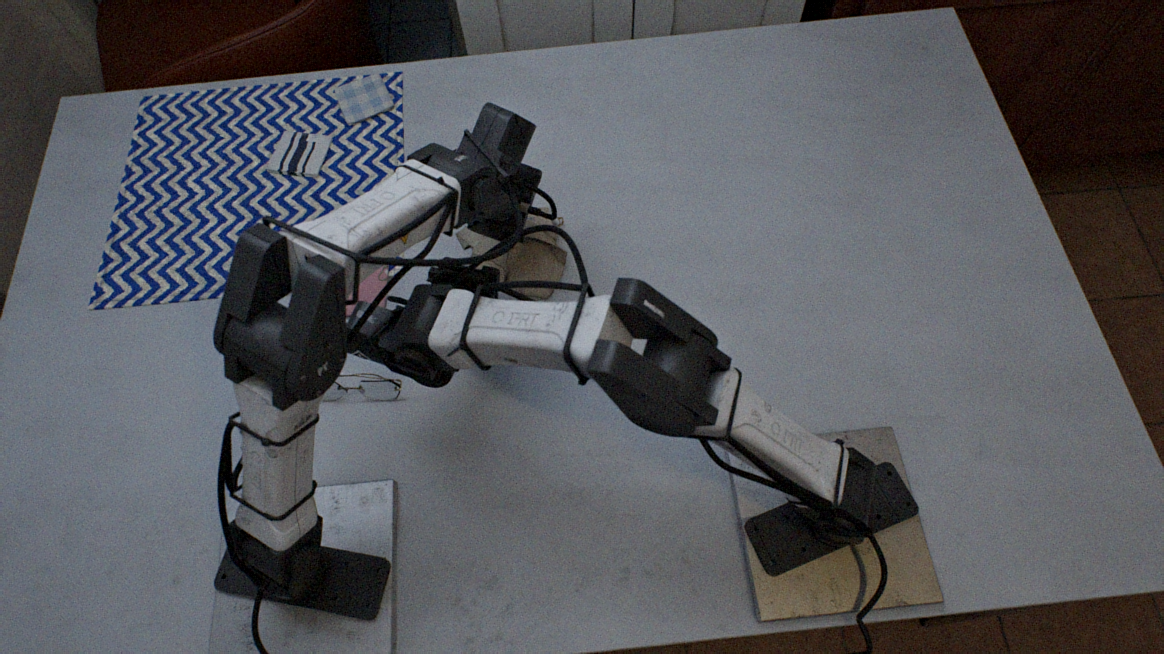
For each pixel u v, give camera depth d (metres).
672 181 1.121
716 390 0.654
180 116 1.210
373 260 0.587
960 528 0.884
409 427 0.966
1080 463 0.912
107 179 1.164
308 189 1.135
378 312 0.772
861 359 0.983
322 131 1.185
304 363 0.591
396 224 0.662
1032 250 1.045
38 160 1.906
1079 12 1.390
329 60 1.532
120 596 0.887
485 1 1.263
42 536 0.922
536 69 1.231
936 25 1.240
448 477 0.935
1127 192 1.979
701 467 0.928
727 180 1.118
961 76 1.190
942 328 0.998
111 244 1.105
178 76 1.406
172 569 0.898
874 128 1.150
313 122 1.194
